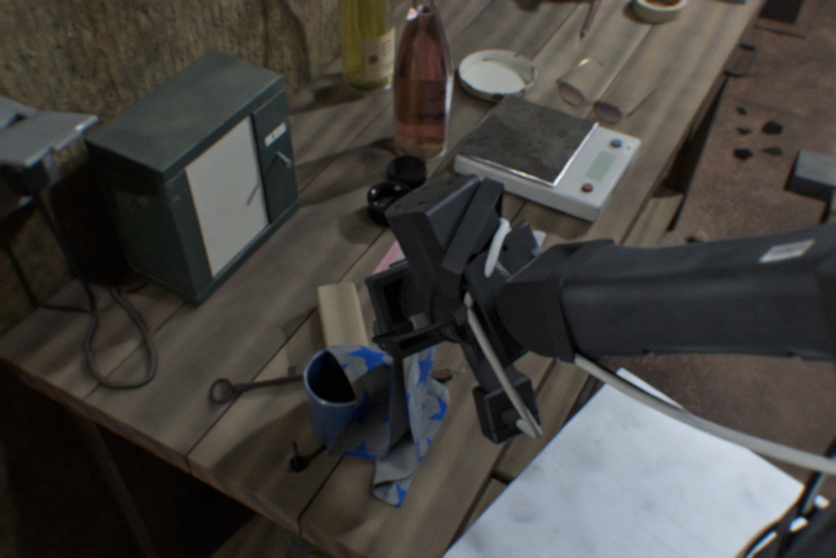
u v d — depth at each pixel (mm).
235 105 945
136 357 974
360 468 877
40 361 969
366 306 1036
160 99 949
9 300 994
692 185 2456
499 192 553
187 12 1070
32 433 1118
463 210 553
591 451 763
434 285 569
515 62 1414
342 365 845
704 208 2385
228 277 1054
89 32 948
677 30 1508
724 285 395
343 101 1342
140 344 990
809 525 491
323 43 1384
